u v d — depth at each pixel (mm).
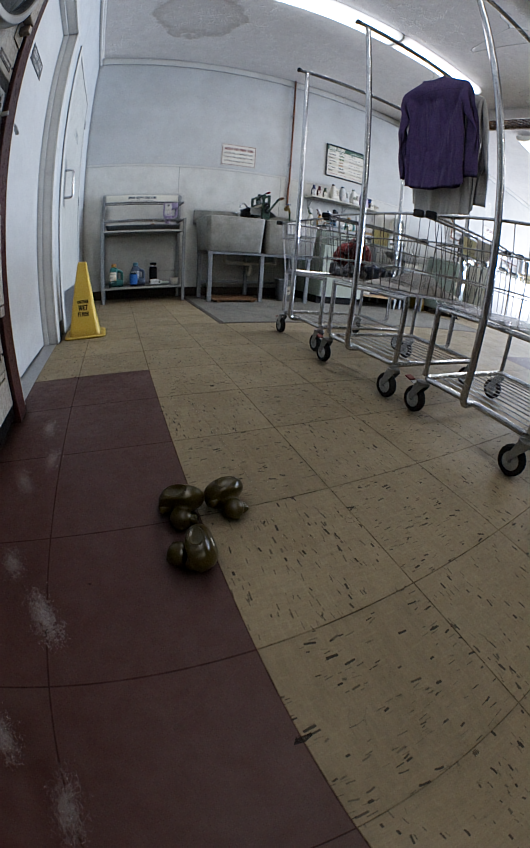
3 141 547
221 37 1888
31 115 903
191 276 3663
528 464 892
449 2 775
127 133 2620
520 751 200
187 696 342
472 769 205
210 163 3108
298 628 452
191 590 505
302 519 677
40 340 1641
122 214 3055
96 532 593
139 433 939
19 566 483
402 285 1291
